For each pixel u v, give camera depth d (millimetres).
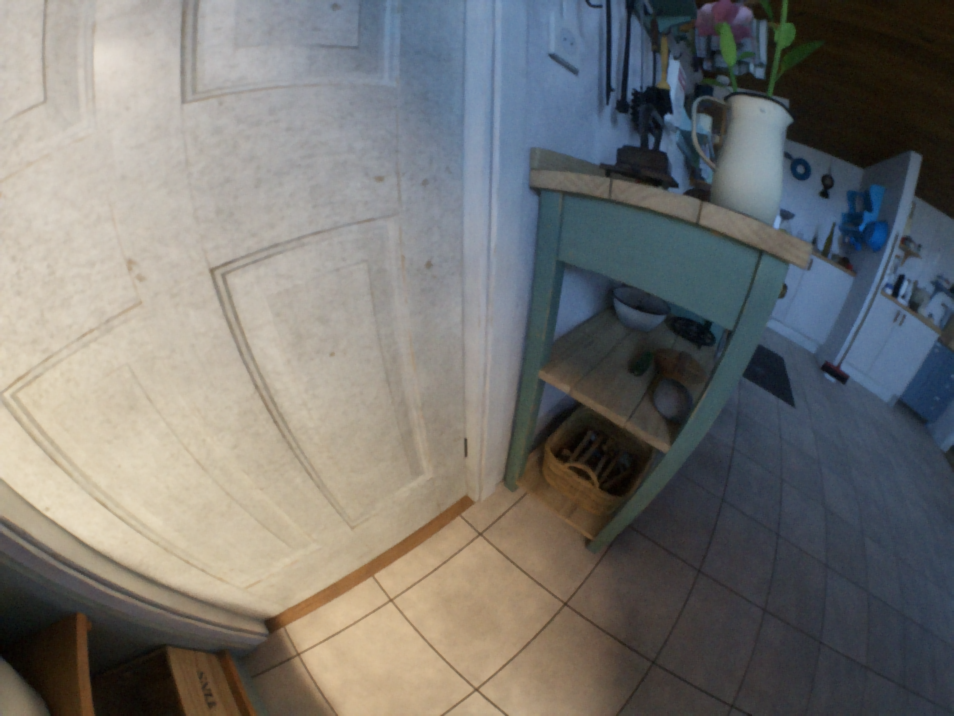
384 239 318
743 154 165
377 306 348
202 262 171
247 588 328
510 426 686
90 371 106
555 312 477
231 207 170
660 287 309
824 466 645
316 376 320
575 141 396
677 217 255
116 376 129
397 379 431
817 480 606
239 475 285
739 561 488
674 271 286
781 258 169
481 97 252
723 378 275
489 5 168
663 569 543
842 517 425
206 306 189
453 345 471
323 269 275
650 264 307
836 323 1197
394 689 328
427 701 313
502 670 382
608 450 732
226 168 148
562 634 447
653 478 410
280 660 320
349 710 264
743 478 727
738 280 227
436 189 317
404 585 556
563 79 304
